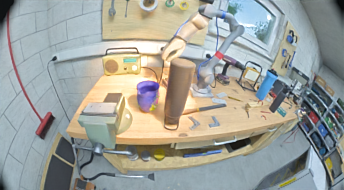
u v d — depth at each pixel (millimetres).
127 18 559
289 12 464
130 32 635
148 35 679
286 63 913
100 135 238
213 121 485
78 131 310
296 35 637
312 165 265
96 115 240
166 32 685
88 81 841
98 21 528
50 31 366
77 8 376
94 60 730
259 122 530
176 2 535
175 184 932
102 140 246
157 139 382
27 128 269
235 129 462
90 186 641
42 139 438
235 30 426
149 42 712
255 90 871
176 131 412
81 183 600
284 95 531
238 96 727
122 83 616
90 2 392
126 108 430
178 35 450
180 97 314
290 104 891
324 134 907
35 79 365
